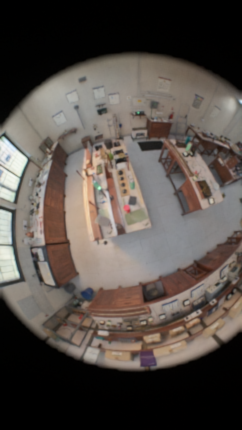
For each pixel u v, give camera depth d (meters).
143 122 2.181
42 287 0.695
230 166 1.360
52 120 0.858
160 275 1.708
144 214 1.206
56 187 1.692
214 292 0.701
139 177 2.237
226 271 0.874
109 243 1.868
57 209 1.649
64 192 2.134
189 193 1.526
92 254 1.795
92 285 1.595
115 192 1.252
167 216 2.022
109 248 1.843
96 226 1.075
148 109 1.642
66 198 2.092
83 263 1.729
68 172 2.300
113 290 1.451
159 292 1.590
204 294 0.832
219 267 0.956
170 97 1.094
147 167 2.318
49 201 1.395
